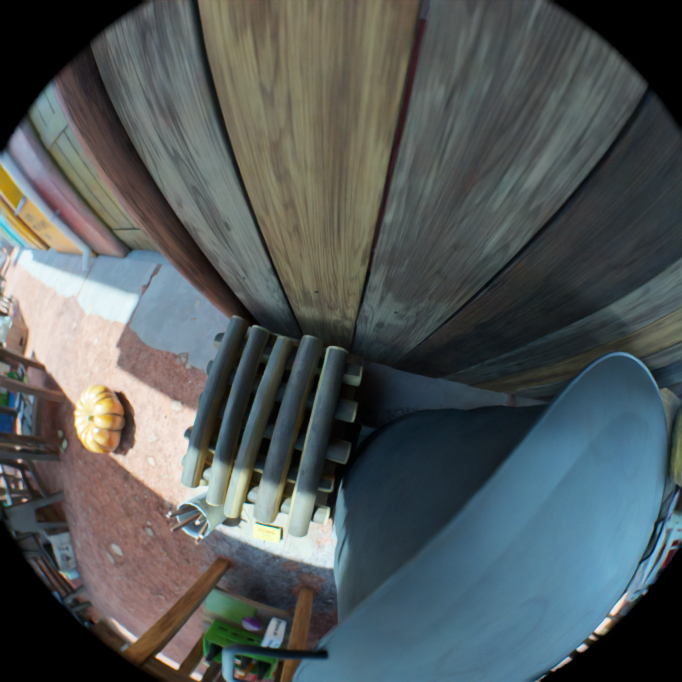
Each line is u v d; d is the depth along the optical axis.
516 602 0.060
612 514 0.075
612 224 0.102
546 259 0.188
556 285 0.215
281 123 0.135
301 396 0.464
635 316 0.168
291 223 0.263
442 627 0.059
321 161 0.171
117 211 0.667
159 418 0.761
